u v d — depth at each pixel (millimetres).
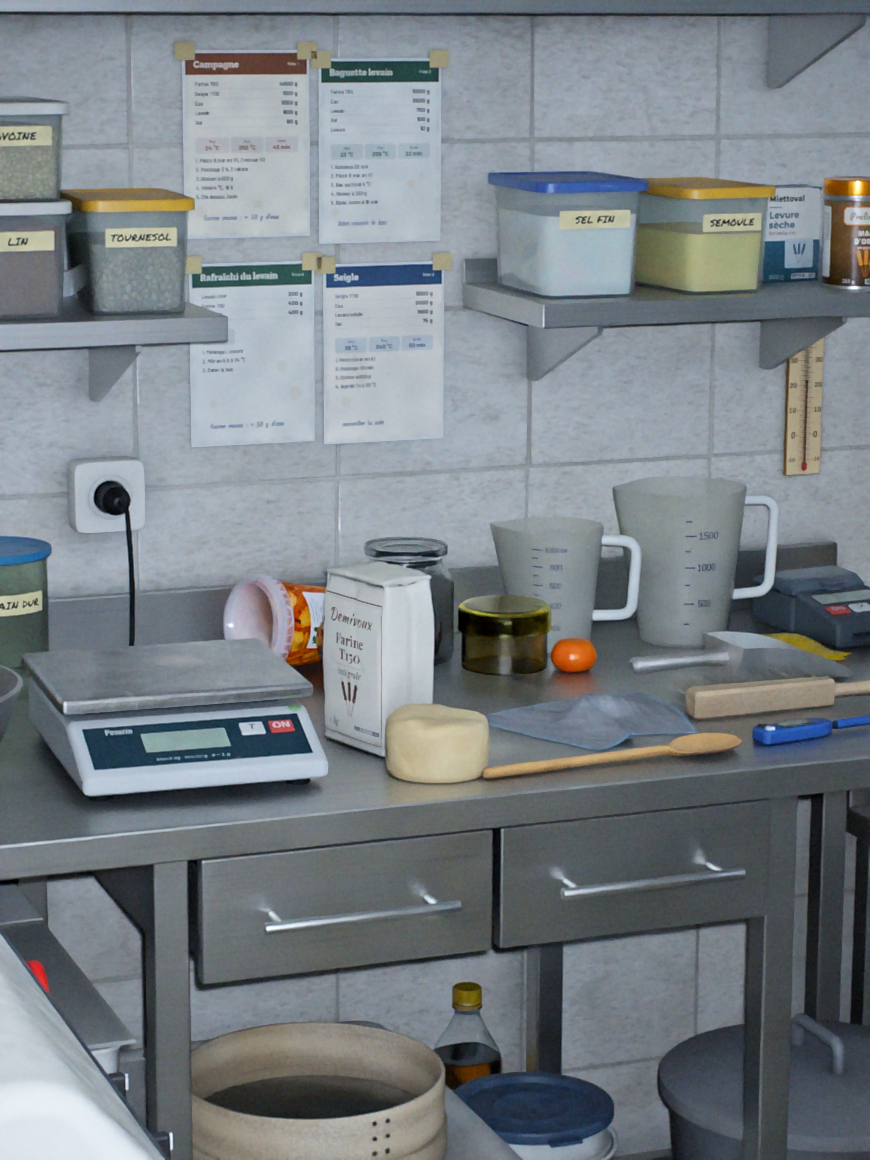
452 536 3513
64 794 2809
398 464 3469
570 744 3002
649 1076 3763
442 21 3381
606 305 3253
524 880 2860
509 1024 3672
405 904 2817
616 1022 3729
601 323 3255
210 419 3369
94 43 3237
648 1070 3761
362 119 3366
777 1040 3029
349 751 2973
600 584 3580
